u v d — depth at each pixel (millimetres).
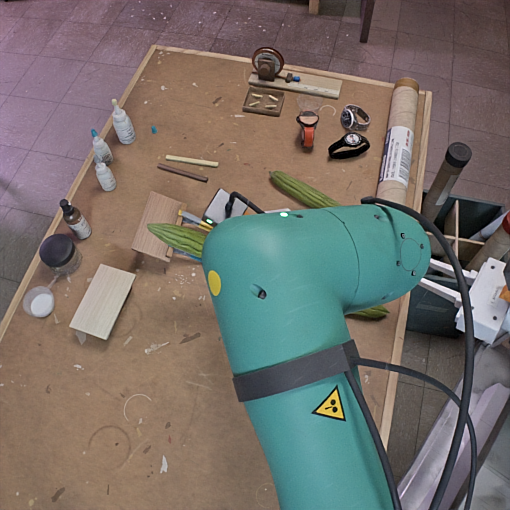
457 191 1895
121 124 1005
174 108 1109
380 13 2446
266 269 355
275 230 369
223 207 566
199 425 777
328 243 383
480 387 1384
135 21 2458
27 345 846
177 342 845
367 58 2273
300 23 2410
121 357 834
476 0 2513
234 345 365
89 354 837
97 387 809
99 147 983
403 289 448
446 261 1382
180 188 1000
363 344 835
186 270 911
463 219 1467
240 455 754
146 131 1078
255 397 349
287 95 1120
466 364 290
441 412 1383
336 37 2352
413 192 983
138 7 2519
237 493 726
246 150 1043
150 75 1166
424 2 2496
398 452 1444
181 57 1194
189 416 784
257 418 357
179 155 1042
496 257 1153
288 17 2436
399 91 1048
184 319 865
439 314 1456
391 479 317
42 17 2521
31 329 861
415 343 1607
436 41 2334
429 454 1301
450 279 1258
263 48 1073
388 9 2463
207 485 733
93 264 921
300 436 336
